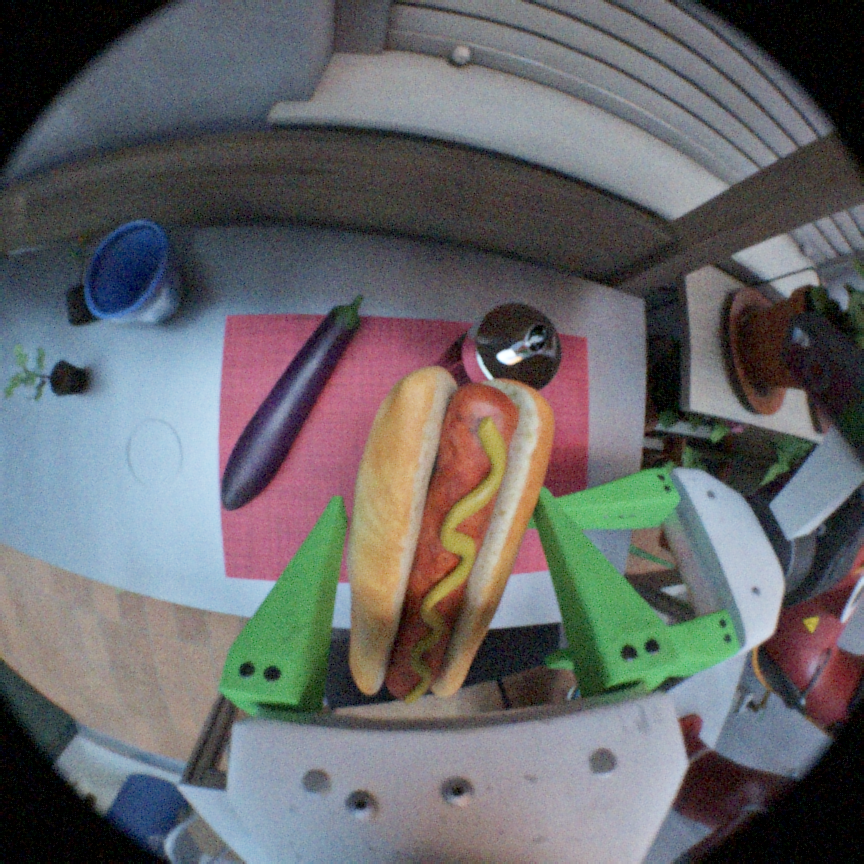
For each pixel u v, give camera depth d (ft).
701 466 3.040
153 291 0.802
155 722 3.322
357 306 1.076
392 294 1.202
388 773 0.167
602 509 0.497
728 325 1.345
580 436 1.329
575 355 1.325
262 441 0.986
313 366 1.021
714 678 1.563
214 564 1.088
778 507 0.423
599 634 0.259
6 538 0.853
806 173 0.429
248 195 0.980
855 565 0.381
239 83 0.696
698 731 1.522
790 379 1.083
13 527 0.870
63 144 0.634
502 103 0.962
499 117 0.958
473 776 0.165
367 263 1.185
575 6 0.572
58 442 0.948
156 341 1.042
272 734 0.184
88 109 0.538
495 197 0.984
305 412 1.047
